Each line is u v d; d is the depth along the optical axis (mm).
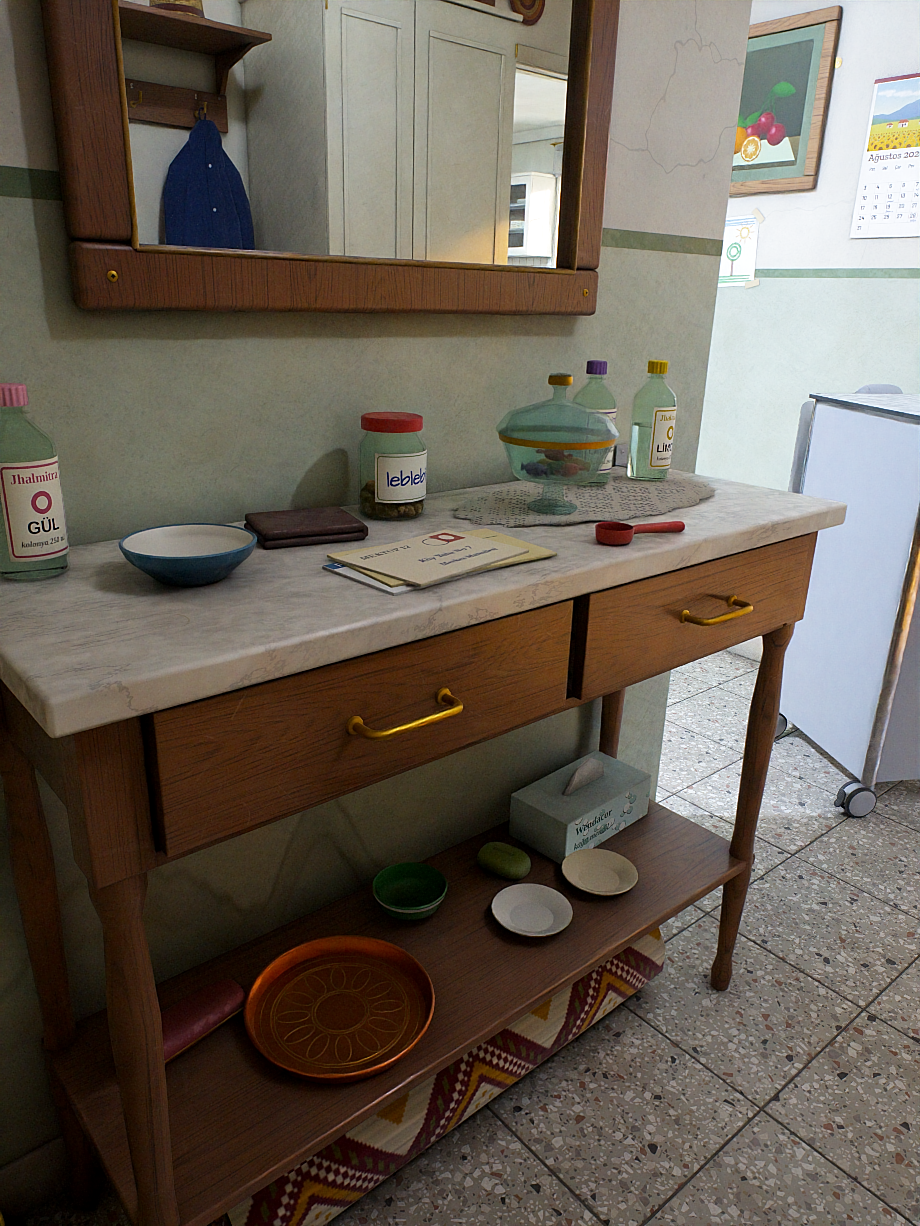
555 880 1313
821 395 2023
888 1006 1444
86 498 896
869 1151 1195
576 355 1288
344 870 1278
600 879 1312
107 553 871
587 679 938
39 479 757
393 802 1304
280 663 669
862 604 1922
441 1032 1037
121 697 594
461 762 1376
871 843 1882
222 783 676
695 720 2411
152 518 946
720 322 2686
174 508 959
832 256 2392
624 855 1377
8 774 877
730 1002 1443
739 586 1085
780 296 2525
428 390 1134
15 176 779
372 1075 973
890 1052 1355
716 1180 1150
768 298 2554
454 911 1241
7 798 890
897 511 1800
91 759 618
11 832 900
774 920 1637
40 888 924
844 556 1978
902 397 2031
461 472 1209
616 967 1353
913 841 1893
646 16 1194
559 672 904
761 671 1277
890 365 2334
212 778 669
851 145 2298
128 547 792
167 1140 775
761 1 2400
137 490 927
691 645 1052
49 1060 996
